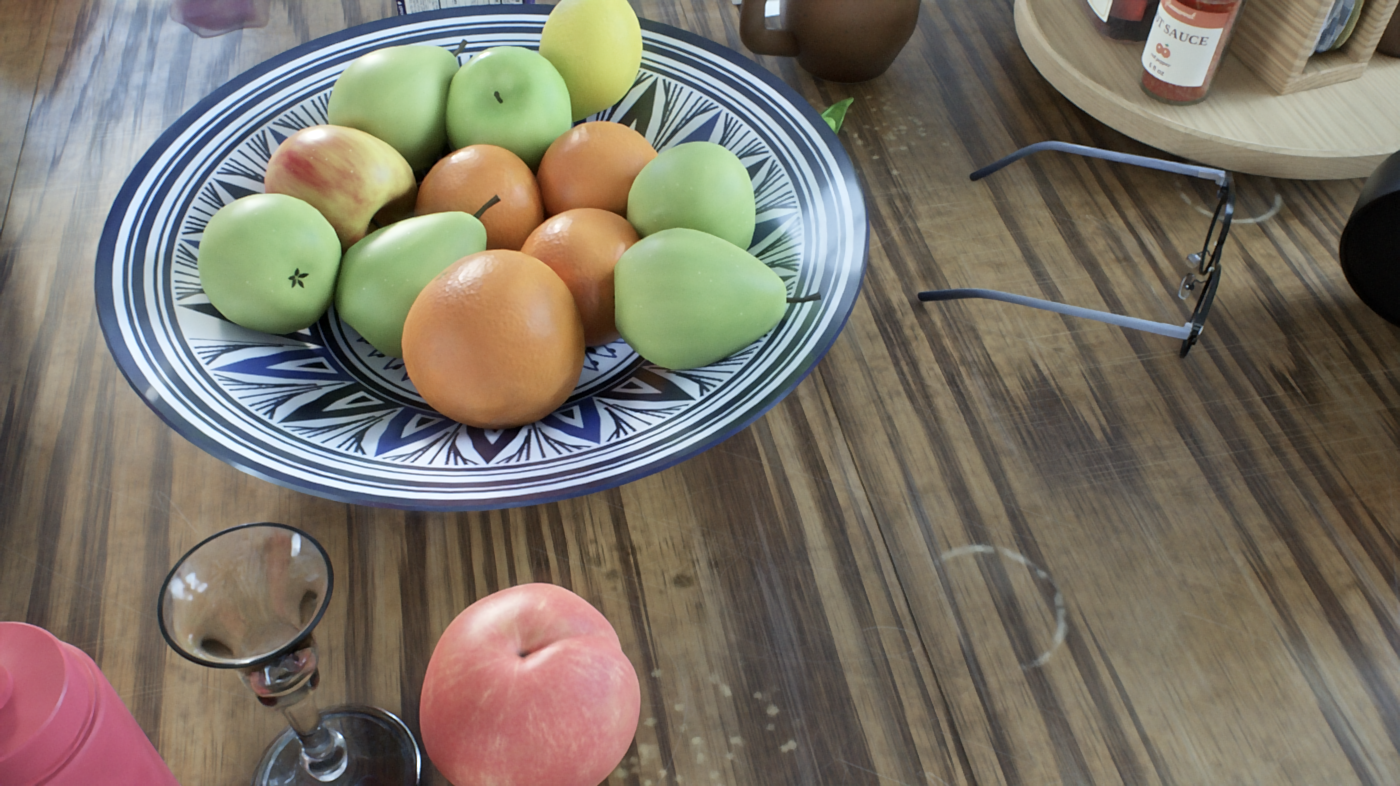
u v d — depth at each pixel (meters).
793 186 0.653
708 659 0.529
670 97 0.713
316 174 0.609
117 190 0.728
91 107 0.782
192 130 0.661
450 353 0.534
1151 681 0.526
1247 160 0.715
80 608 0.540
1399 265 0.641
